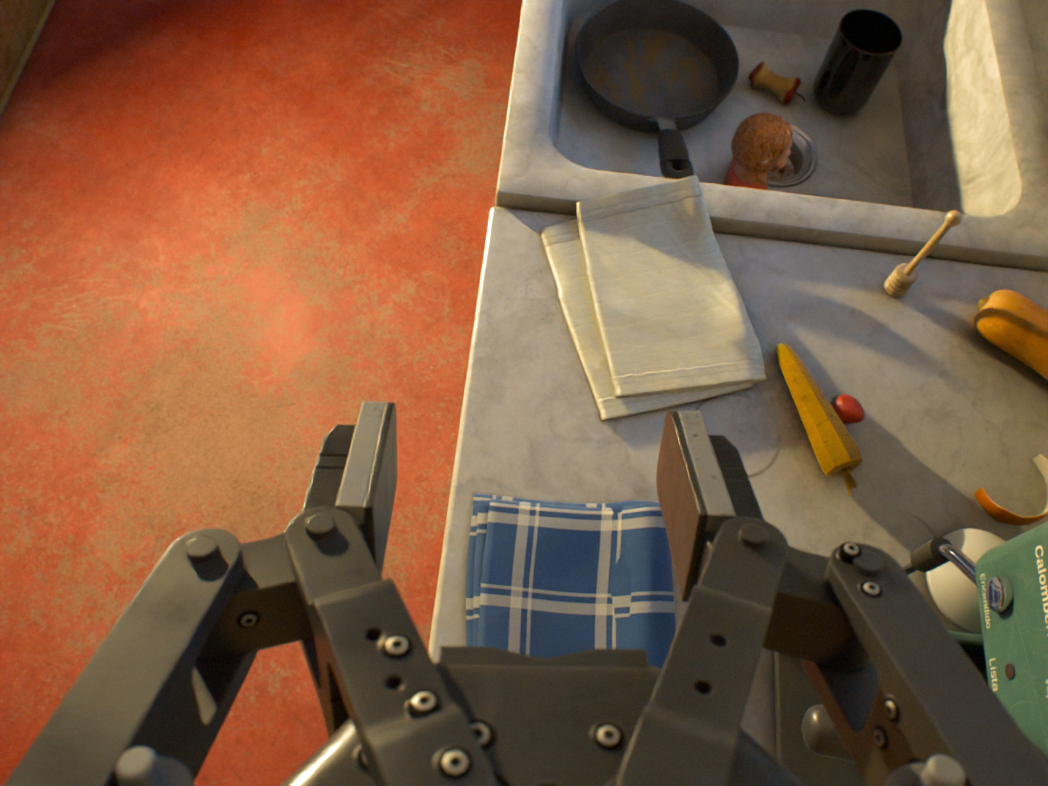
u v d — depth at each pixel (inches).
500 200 30.88
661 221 30.28
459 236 72.74
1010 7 36.28
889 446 27.91
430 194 74.38
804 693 23.87
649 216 30.28
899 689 5.05
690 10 43.01
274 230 71.88
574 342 28.72
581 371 28.37
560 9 34.63
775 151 36.53
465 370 67.51
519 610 24.69
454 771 4.02
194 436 63.86
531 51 33.43
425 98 78.89
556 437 27.33
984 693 4.93
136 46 79.51
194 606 5.19
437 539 61.73
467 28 82.92
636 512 25.71
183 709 4.99
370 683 4.55
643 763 4.12
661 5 43.26
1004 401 28.87
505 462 26.88
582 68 42.25
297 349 67.38
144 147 74.69
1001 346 28.90
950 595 25.29
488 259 29.98
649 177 31.27
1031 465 27.93
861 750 5.49
